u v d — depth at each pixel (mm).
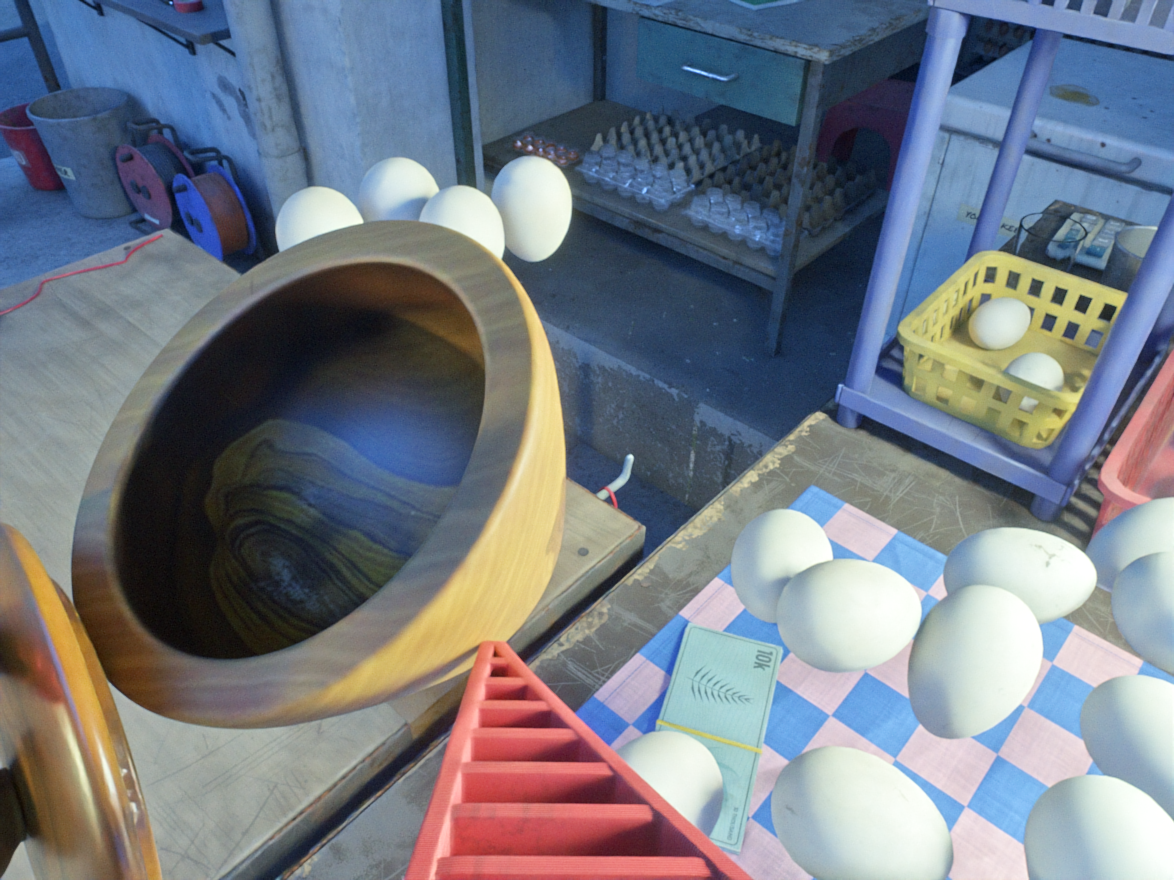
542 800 102
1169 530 407
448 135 1978
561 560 646
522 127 2333
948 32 553
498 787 102
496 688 135
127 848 130
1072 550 385
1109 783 280
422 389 205
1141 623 363
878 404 724
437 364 201
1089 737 348
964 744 536
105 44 2876
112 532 169
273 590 193
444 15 1819
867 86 1709
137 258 968
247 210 2569
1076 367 780
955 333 819
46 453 728
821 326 1969
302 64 1814
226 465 199
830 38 1508
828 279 2122
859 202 1991
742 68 1585
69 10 2935
